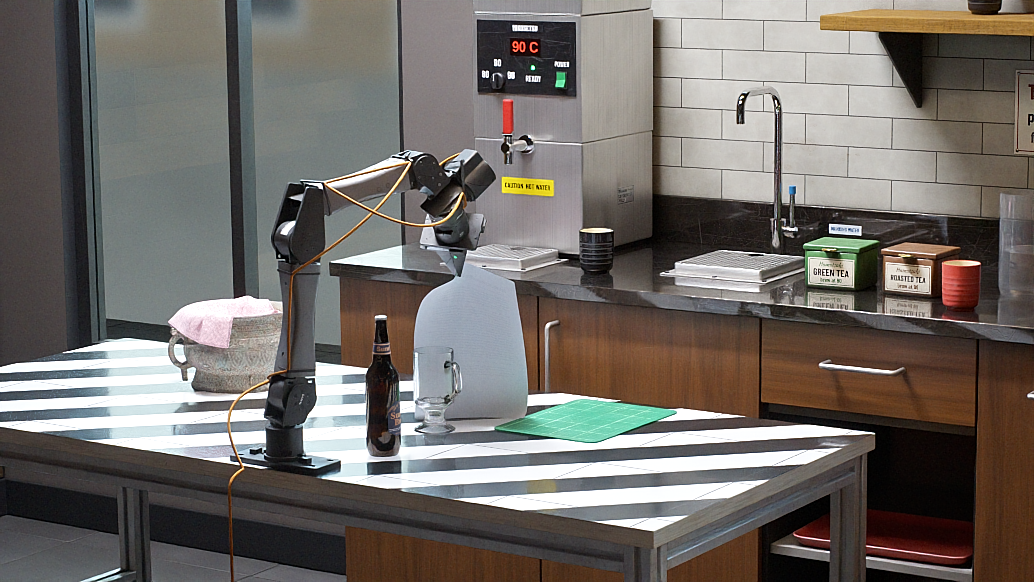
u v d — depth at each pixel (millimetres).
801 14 5215
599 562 3813
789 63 5247
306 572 6137
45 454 4457
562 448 4279
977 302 4558
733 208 5359
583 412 4548
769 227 5318
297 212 4176
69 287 6505
